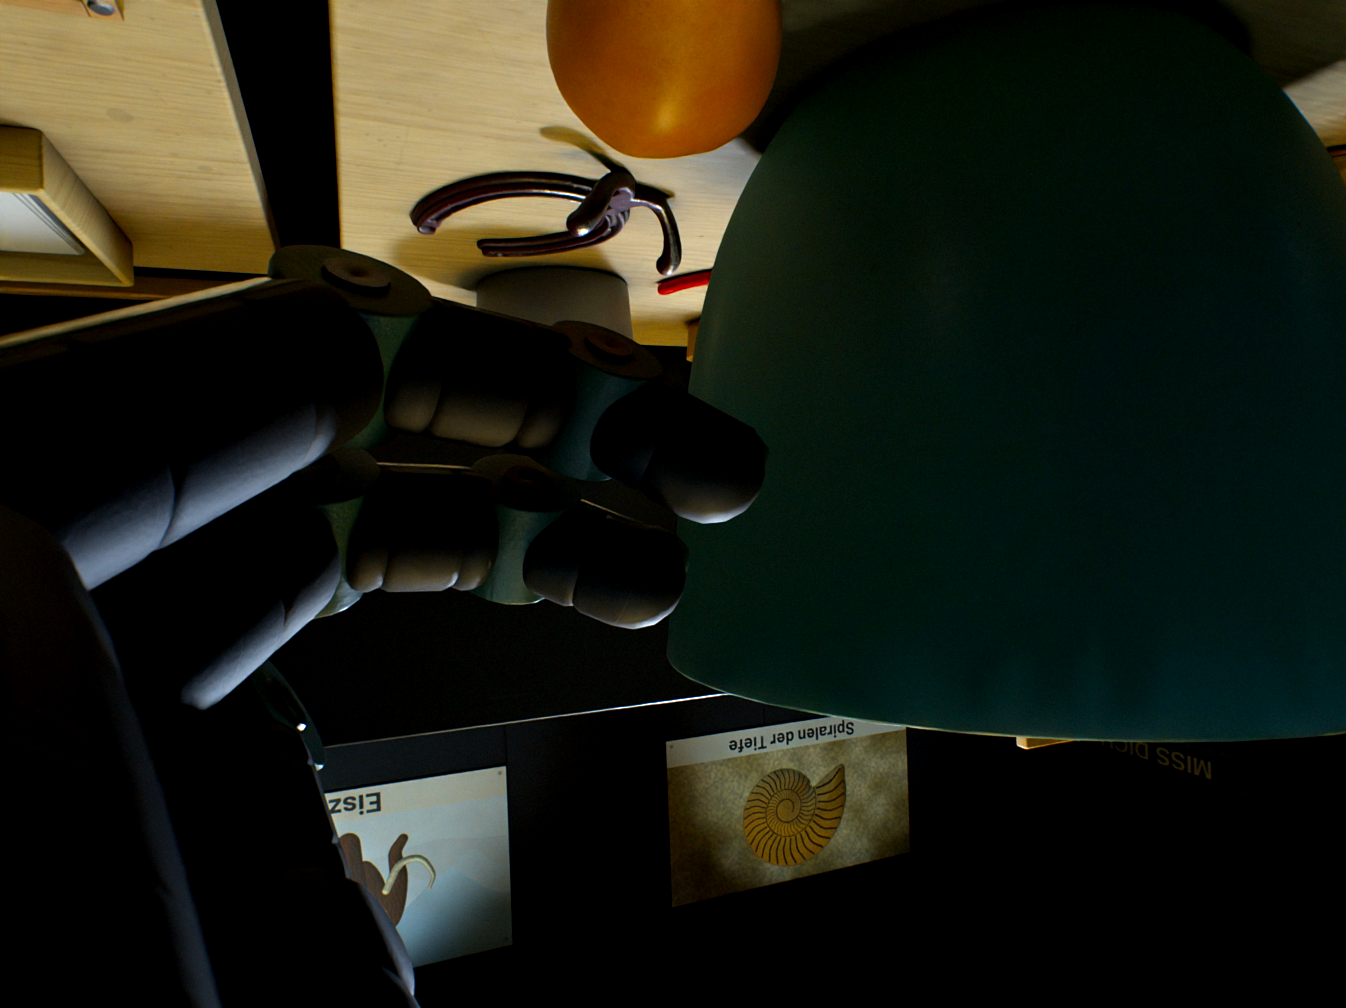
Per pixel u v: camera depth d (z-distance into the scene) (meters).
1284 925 3.346
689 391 0.355
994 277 0.241
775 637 0.272
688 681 0.912
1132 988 4.028
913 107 0.269
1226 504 0.224
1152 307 0.230
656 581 0.083
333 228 0.765
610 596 0.083
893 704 0.243
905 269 0.253
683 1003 3.652
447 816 3.267
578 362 0.077
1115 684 0.222
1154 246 0.233
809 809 3.883
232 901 0.053
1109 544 0.225
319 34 0.760
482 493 0.082
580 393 0.079
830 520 0.260
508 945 3.358
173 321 0.052
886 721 0.243
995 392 0.237
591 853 3.495
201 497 0.051
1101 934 4.186
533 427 0.077
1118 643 0.223
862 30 0.293
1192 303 0.230
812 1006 3.897
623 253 0.543
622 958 3.546
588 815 3.490
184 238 0.624
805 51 0.305
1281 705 0.220
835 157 0.282
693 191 0.439
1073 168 0.241
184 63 0.386
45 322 0.693
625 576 0.082
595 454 0.081
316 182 0.760
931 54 0.278
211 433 0.050
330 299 0.064
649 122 0.222
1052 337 0.233
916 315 0.249
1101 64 0.254
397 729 0.798
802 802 3.868
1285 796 3.321
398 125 0.352
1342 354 0.239
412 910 3.218
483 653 0.829
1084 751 4.237
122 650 0.053
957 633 0.235
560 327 0.082
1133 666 0.221
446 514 0.079
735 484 0.079
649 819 3.592
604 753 3.516
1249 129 0.248
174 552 0.060
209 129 0.452
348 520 0.074
